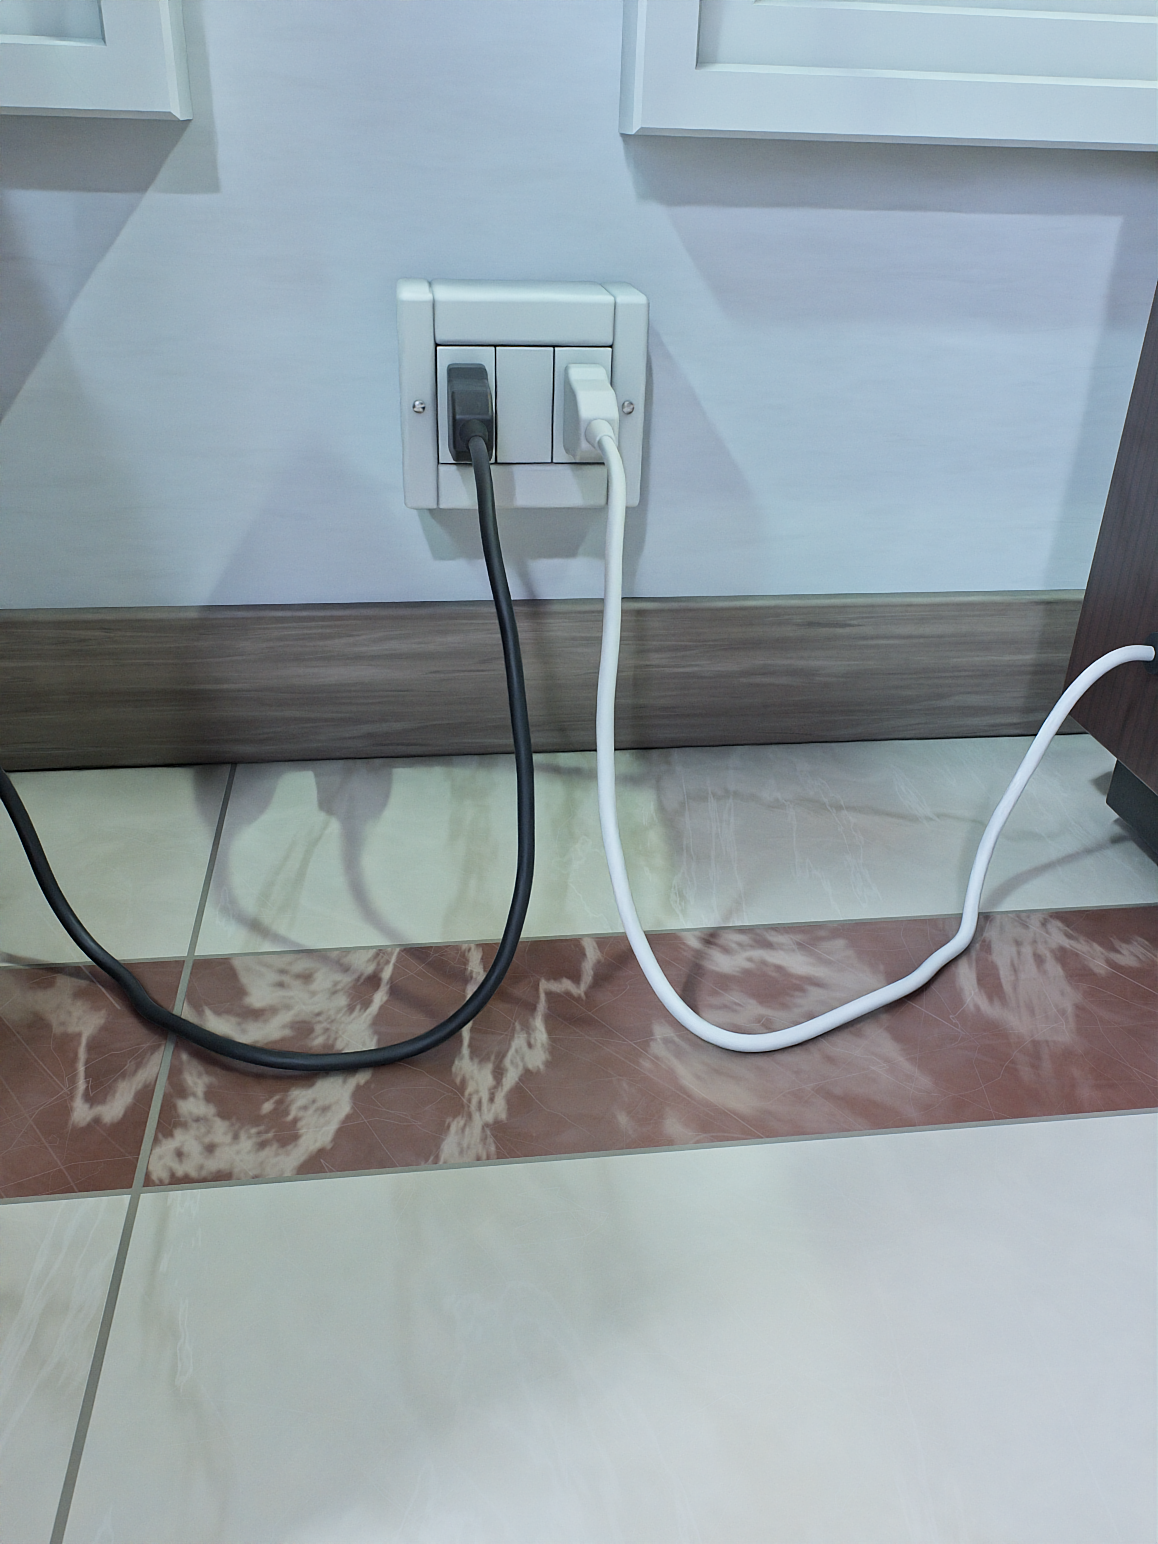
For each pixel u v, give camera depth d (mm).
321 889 490
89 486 521
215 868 500
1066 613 599
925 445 563
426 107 473
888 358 542
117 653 545
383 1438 290
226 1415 294
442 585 563
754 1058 410
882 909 489
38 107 426
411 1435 291
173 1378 302
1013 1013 435
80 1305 319
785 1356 312
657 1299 326
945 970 456
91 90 426
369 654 561
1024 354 549
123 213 476
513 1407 298
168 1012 412
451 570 560
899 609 586
